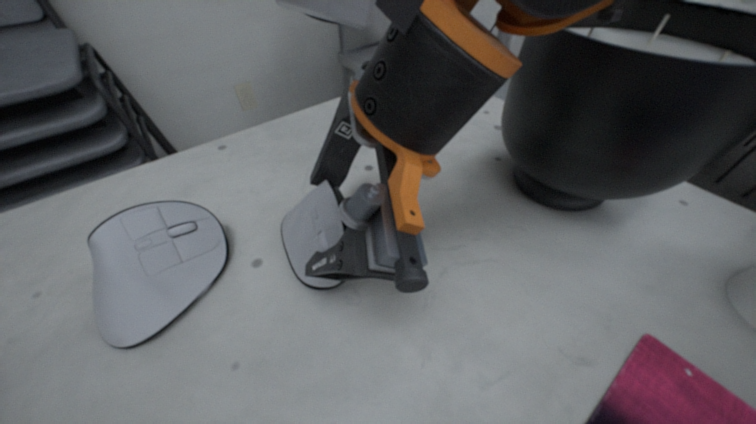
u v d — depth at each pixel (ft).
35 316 0.701
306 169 1.063
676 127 0.530
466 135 1.195
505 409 0.560
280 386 0.592
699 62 0.458
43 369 0.621
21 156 1.837
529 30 0.357
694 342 0.637
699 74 0.467
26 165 1.773
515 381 0.592
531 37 0.669
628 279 0.742
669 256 0.787
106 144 1.918
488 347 0.637
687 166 0.599
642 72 0.499
